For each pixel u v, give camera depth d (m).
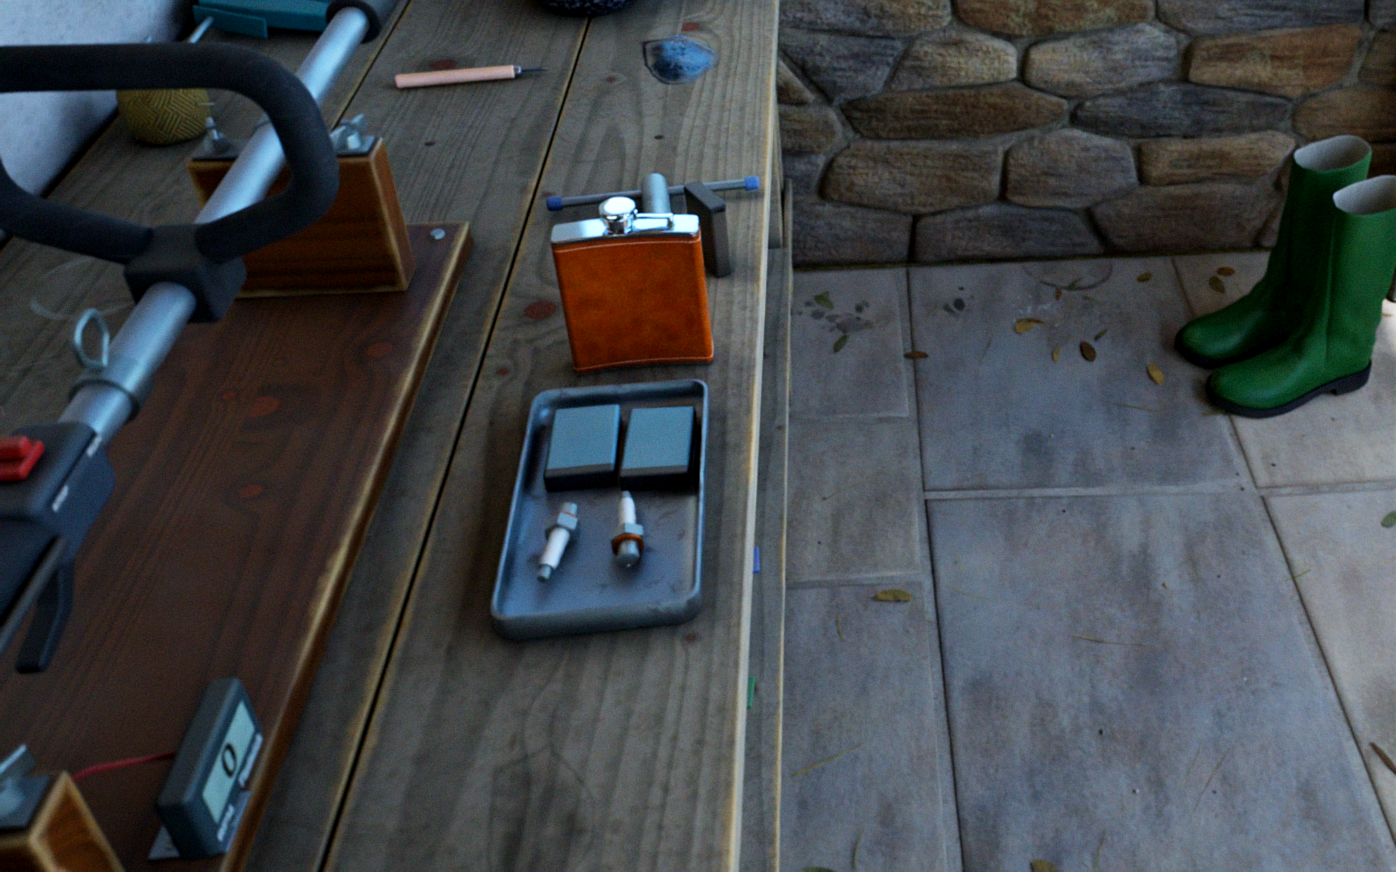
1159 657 1.776
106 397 0.689
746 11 1.485
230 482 0.833
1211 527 1.975
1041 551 1.920
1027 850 1.541
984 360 2.270
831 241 2.442
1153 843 1.556
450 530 0.838
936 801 1.587
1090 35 2.296
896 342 2.298
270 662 0.725
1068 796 1.601
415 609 0.786
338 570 0.782
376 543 0.826
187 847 0.602
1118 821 1.577
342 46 1.028
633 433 0.892
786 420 1.678
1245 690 1.739
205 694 0.631
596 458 0.871
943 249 2.476
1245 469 2.085
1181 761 1.648
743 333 1.015
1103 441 2.118
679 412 0.911
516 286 1.049
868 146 2.349
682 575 0.812
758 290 1.060
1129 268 2.515
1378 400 2.234
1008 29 2.252
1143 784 1.619
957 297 2.414
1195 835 1.567
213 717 0.620
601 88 1.322
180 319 0.758
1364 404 2.224
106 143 1.193
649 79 1.342
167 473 0.836
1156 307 2.417
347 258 0.978
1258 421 2.175
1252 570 1.910
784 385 1.732
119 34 1.272
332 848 0.663
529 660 0.761
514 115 1.270
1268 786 1.625
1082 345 2.311
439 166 1.189
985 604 1.835
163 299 0.755
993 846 1.543
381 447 0.865
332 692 0.737
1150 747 1.662
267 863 0.655
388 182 0.970
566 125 1.259
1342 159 2.231
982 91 2.320
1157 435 2.135
